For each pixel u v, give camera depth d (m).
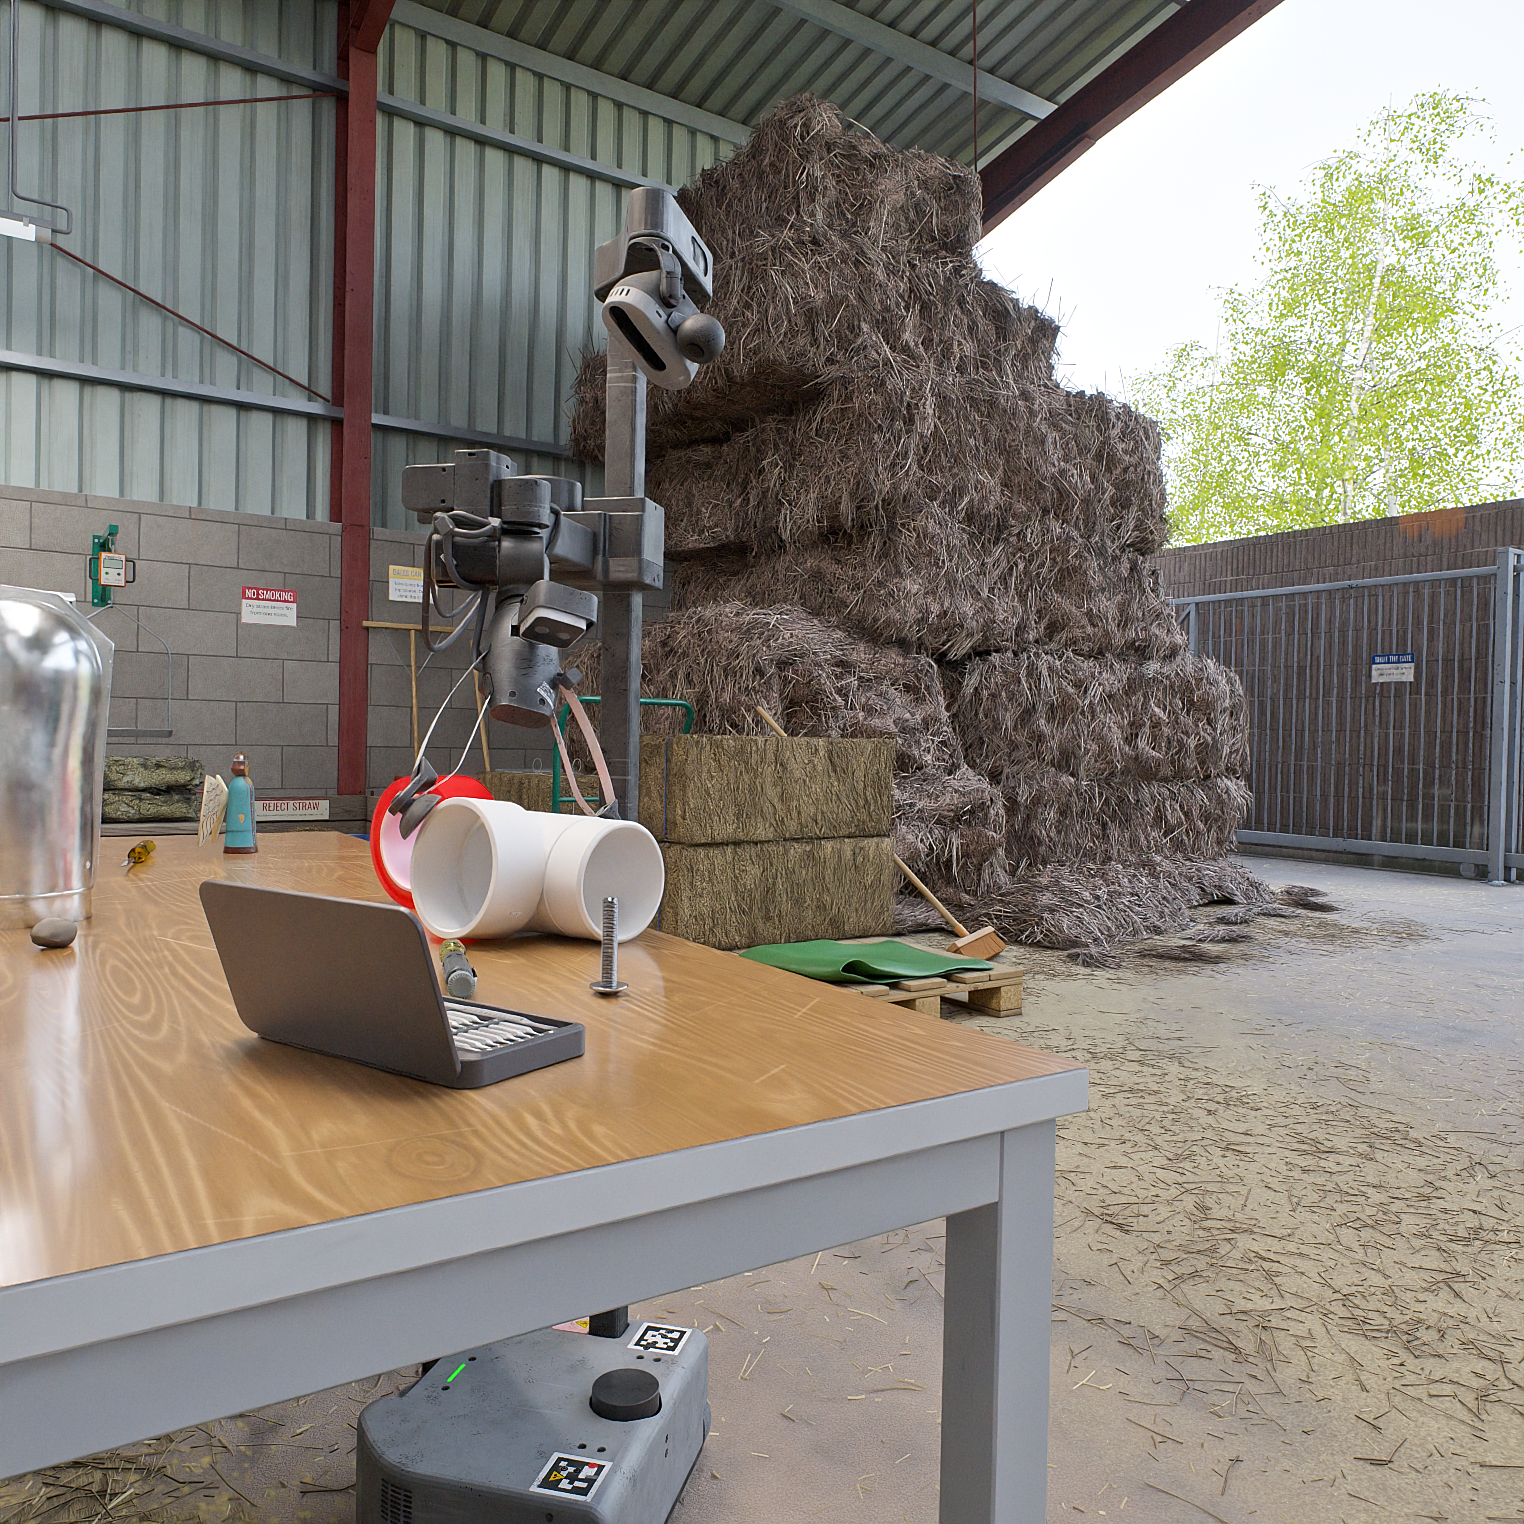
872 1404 1.501
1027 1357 0.537
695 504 6.831
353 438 6.941
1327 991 4.120
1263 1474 1.373
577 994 0.667
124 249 6.531
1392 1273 1.905
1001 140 9.185
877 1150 0.471
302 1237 0.349
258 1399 0.353
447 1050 0.474
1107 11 7.922
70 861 0.867
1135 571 6.524
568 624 0.901
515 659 0.936
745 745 3.885
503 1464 1.106
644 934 0.873
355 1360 0.368
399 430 7.373
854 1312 1.741
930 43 8.127
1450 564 8.177
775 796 3.971
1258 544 9.400
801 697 5.160
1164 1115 2.697
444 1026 0.470
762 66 8.197
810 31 7.877
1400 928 5.636
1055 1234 2.034
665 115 8.360
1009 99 8.528
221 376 6.807
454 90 7.546
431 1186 0.381
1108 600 6.345
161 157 6.606
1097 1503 1.315
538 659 0.947
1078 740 6.142
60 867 0.860
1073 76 8.566
